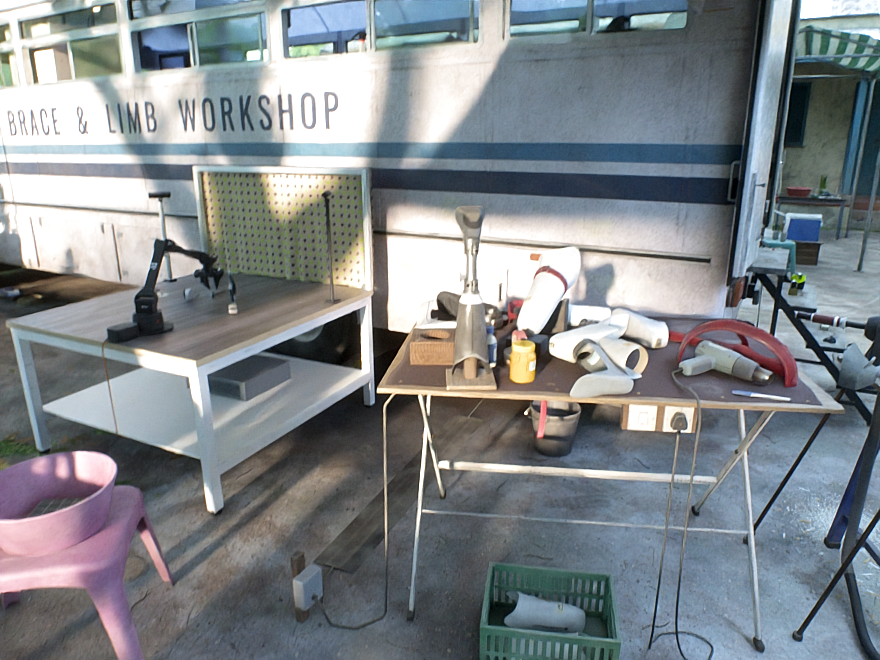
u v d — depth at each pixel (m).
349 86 3.492
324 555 2.406
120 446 3.262
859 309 5.755
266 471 3.020
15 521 1.621
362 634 2.025
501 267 3.307
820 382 4.060
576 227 3.065
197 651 1.953
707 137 2.675
